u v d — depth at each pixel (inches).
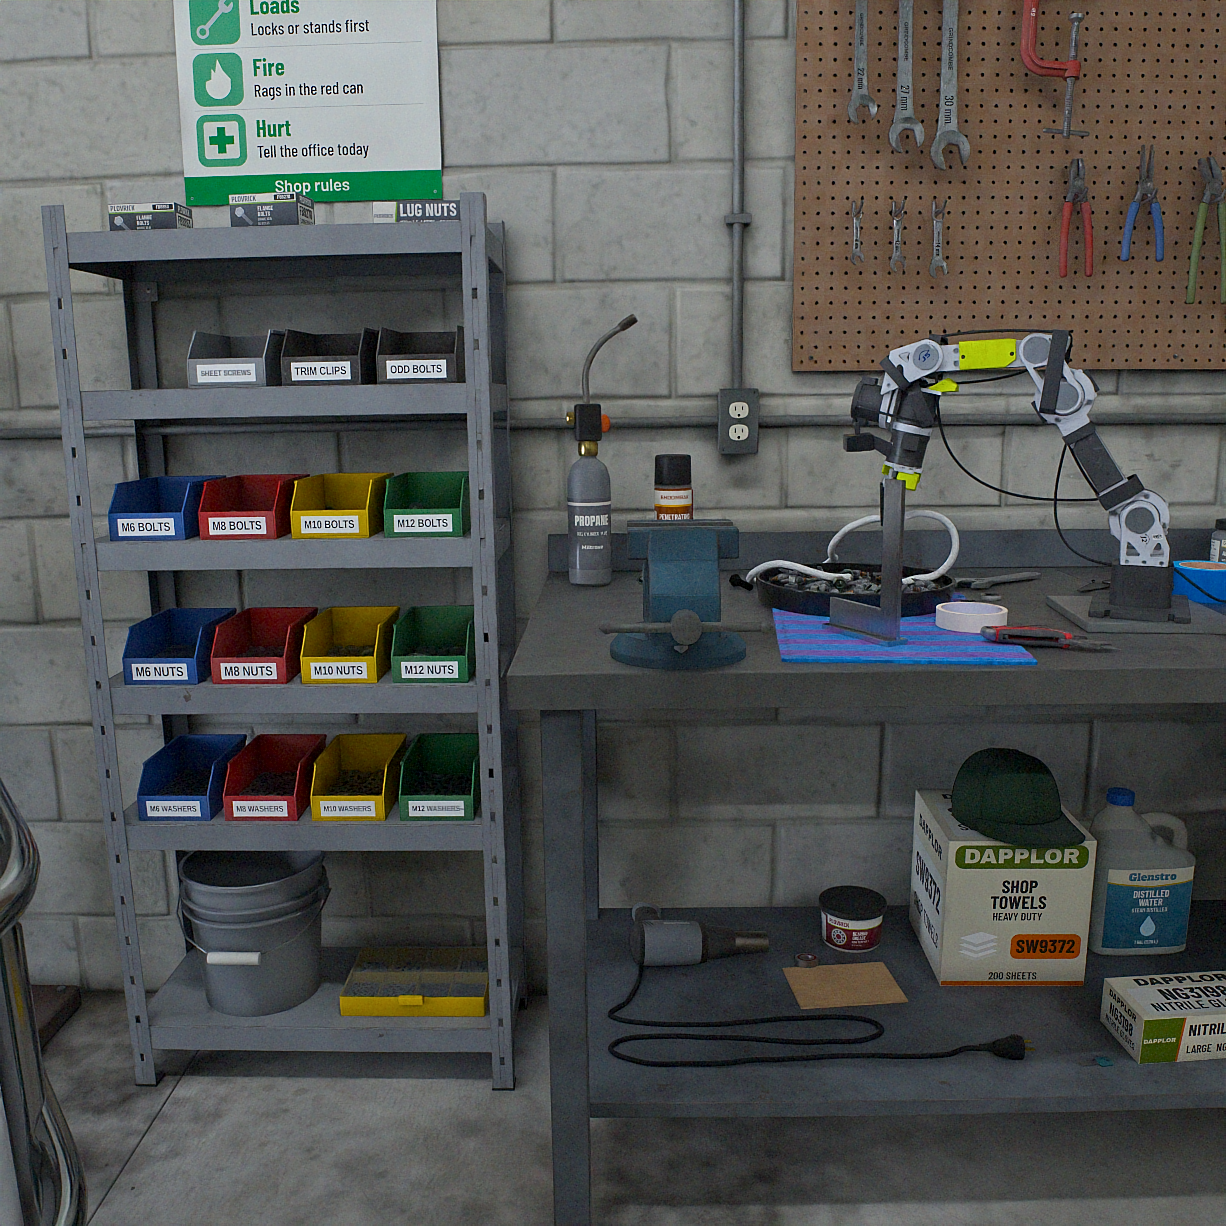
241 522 68.61
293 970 76.72
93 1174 66.82
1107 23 71.61
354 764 79.82
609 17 72.98
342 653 75.42
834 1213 63.20
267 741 79.59
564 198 75.34
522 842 84.21
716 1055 64.23
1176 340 75.62
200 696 70.18
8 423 78.99
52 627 82.06
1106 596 62.25
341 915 86.34
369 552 68.15
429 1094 74.95
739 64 72.58
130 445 79.21
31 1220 25.63
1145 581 58.61
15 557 80.95
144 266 76.02
